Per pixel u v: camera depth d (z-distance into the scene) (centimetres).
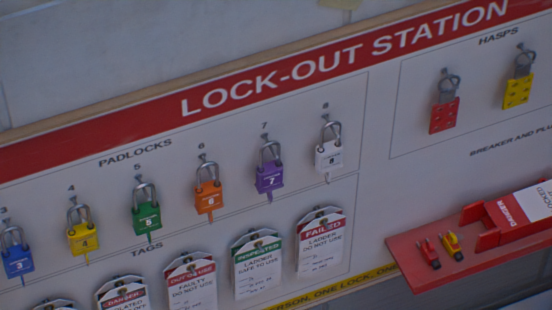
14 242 175.8
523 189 223.8
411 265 219.7
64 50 161.0
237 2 166.7
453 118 199.0
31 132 167.6
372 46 181.7
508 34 192.2
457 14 183.8
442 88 192.9
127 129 174.5
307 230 205.8
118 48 164.5
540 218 220.5
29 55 159.3
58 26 157.5
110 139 174.7
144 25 163.2
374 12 179.0
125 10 159.9
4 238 181.8
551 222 222.5
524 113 210.3
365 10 177.9
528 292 264.6
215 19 167.5
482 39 190.6
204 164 183.4
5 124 167.3
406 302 247.0
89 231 183.5
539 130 216.0
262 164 188.5
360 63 183.6
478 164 216.5
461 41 189.0
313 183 201.6
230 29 170.0
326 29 177.6
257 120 184.1
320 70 181.2
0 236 177.4
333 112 189.8
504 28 190.7
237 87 176.9
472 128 207.6
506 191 227.0
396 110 195.6
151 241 190.4
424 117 199.9
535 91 206.7
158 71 170.7
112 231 190.5
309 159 196.3
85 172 177.9
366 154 201.3
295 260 213.9
